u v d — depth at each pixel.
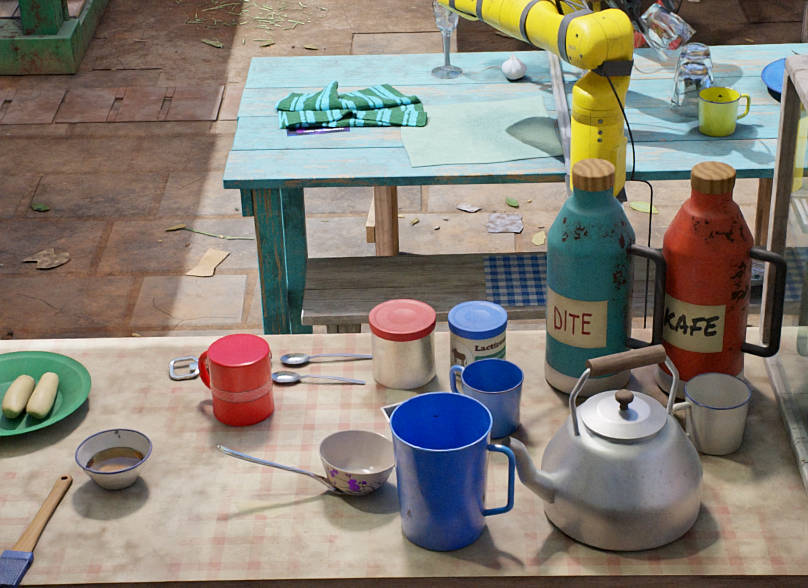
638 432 1.887
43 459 2.106
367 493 2.020
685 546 1.921
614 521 1.887
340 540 1.947
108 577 1.905
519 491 2.018
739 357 2.155
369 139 3.270
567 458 1.914
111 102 5.230
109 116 5.138
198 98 5.239
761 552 1.910
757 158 3.145
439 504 1.884
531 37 2.951
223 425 2.157
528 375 2.236
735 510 1.976
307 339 2.332
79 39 5.508
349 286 3.351
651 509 1.881
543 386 2.213
